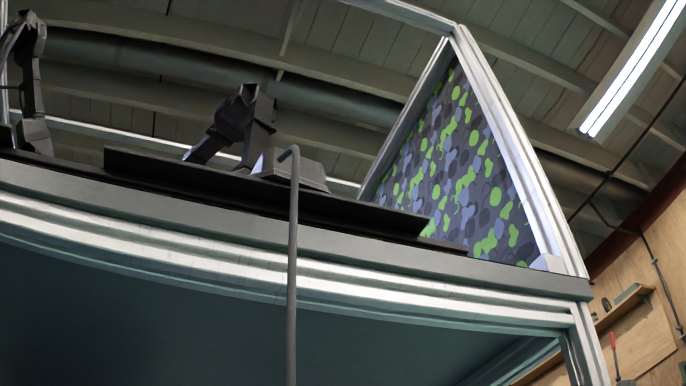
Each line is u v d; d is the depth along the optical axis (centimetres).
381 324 60.6
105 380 76.6
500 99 92.2
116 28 185.1
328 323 59.8
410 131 138.3
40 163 43.8
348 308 49.4
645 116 248.8
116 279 51.1
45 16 174.2
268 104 91.0
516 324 56.3
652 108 257.6
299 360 68.1
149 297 54.1
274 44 216.3
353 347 65.4
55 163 44.3
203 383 75.2
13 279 51.4
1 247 46.2
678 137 256.4
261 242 46.8
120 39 200.5
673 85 242.4
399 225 55.9
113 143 246.4
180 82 237.0
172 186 48.6
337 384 76.1
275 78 221.5
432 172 119.2
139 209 43.6
